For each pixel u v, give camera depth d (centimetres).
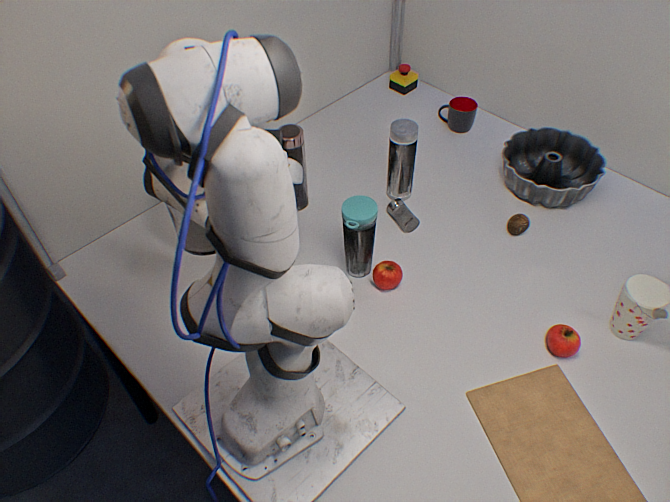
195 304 78.9
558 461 101.1
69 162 126.0
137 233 143.7
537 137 155.0
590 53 142.9
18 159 117.1
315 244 139.6
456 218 144.7
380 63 189.5
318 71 169.5
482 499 97.4
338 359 115.8
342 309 80.6
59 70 113.6
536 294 127.5
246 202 63.1
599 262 133.5
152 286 131.7
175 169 100.2
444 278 131.3
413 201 149.4
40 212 127.2
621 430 105.2
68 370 173.5
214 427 105.4
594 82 146.3
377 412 107.7
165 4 122.6
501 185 153.0
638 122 143.6
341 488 99.3
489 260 134.7
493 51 163.5
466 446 103.9
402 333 121.2
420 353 117.7
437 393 111.4
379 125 173.1
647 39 131.1
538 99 161.3
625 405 108.6
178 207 101.6
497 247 137.5
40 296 158.9
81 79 117.9
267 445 97.8
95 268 135.9
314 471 100.3
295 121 173.9
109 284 132.4
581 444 103.0
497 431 105.3
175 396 112.2
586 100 150.7
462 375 113.9
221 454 101.8
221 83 60.9
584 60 145.0
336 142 167.8
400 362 116.3
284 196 65.7
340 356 116.3
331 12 160.3
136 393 178.9
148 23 122.1
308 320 79.7
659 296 109.1
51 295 163.5
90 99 121.7
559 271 131.9
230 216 64.6
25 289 150.6
